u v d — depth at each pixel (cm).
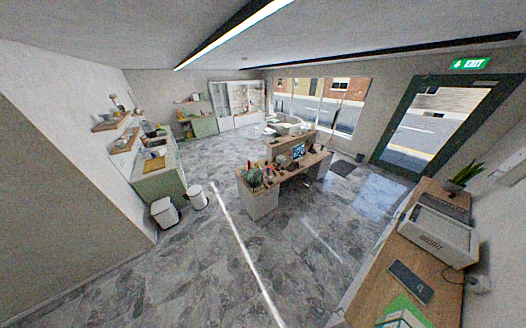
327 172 308.0
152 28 81.6
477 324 73.9
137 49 136.6
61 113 117.0
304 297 144.0
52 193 110.5
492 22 86.0
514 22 87.0
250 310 136.8
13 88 87.2
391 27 90.5
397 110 278.9
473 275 94.7
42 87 108.3
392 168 318.5
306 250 182.6
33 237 115.4
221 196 269.1
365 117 331.0
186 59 196.2
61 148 104.5
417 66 240.4
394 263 104.3
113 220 145.8
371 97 308.7
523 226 87.2
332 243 189.5
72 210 122.5
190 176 326.3
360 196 261.3
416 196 162.9
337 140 410.7
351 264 168.1
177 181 222.1
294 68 456.5
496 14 74.0
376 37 114.4
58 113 114.0
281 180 201.8
